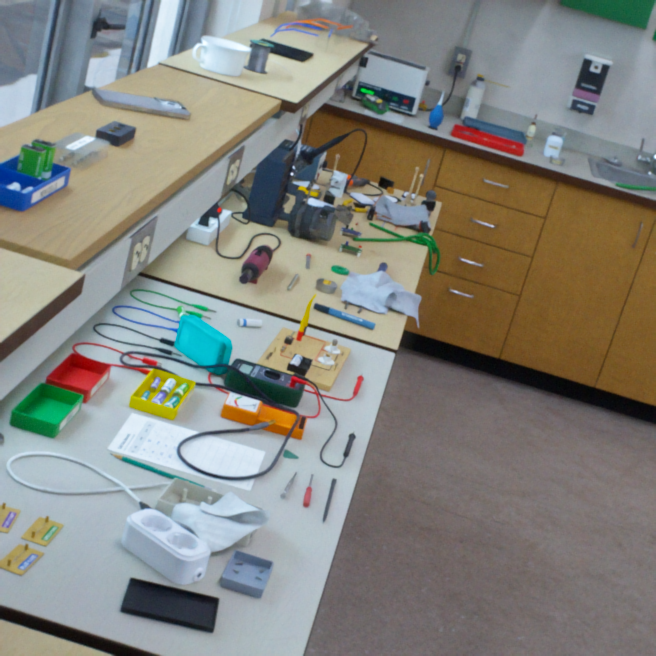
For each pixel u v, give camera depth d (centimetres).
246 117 221.1
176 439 195.5
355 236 329.3
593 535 415.2
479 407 493.3
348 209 335.1
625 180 537.4
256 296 266.2
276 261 292.0
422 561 369.5
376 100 501.1
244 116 221.4
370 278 293.8
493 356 520.7
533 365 519.5
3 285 120.5
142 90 219.1
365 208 359.0
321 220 309.6
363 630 328.0
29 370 131.2
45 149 149.9
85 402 198.7
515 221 502.7
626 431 511.3
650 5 513.3
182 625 150.9
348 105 503.9
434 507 403.7
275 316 260.2
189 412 205.8
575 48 536.9
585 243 501.5
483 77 545.7
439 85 549.3
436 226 507.7
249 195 331.8
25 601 147.5
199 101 223.1
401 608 342.7
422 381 503.0
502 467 446.3
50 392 196.4
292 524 180.8
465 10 538.4
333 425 216.0
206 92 232.2
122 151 177.8
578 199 496.7
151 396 207.2
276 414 210.7
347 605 337.0
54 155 153.5
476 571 372.4
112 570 158.1
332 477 197.8
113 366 214.6
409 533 383.2
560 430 493.4
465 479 429.1
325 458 203.4
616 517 432.8
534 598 366.7
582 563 394.9
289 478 193.6
